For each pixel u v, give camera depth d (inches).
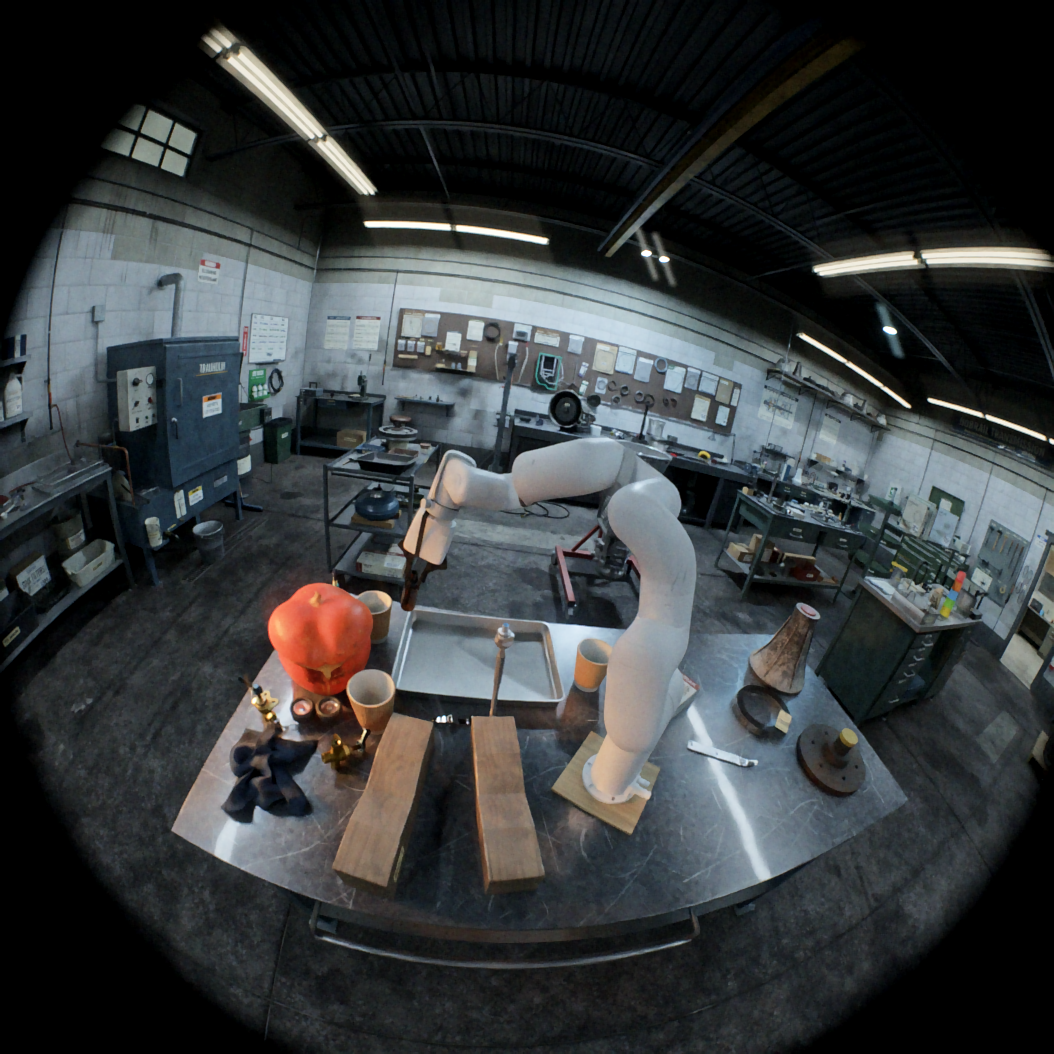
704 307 199.64
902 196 56.04
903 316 99.45
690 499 215.98
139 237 49.51
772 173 86.95
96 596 53.23
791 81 27.57
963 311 86.54
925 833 36.44
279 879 13.26
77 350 41.64
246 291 119.33
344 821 19.02
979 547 134.41
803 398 224.36
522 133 78.24
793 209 103.45
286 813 17.70
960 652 70.65
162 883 17.62
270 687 26.94
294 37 34.14
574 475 21.94
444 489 30.03
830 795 24.41
